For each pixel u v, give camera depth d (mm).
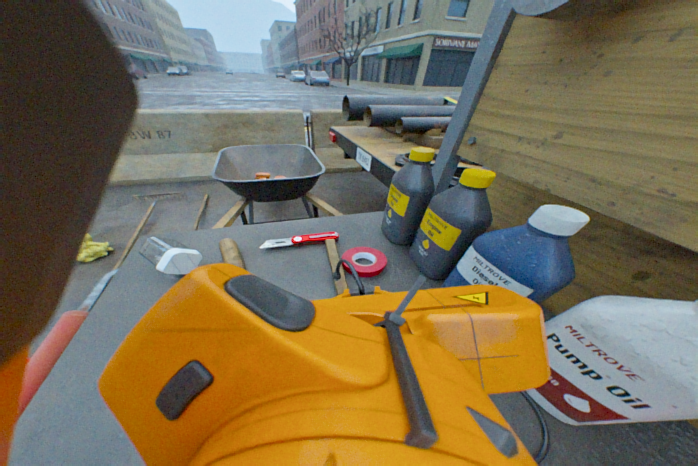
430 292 172
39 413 240
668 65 204
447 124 1587
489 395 266
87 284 1345
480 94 378
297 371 55
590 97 255
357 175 2936
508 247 242
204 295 66
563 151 289
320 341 63
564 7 212
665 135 213
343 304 170
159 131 2339
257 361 59
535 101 306
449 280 341
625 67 227
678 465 221
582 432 240
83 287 1326
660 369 159
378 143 1681
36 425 232
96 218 1930
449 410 51
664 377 159
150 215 1995
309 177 1389
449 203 326
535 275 223
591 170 267
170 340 67
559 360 220
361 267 412
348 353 61
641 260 381
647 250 372
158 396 64
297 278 408
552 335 222
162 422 65
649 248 369
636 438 237
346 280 383
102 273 1420
